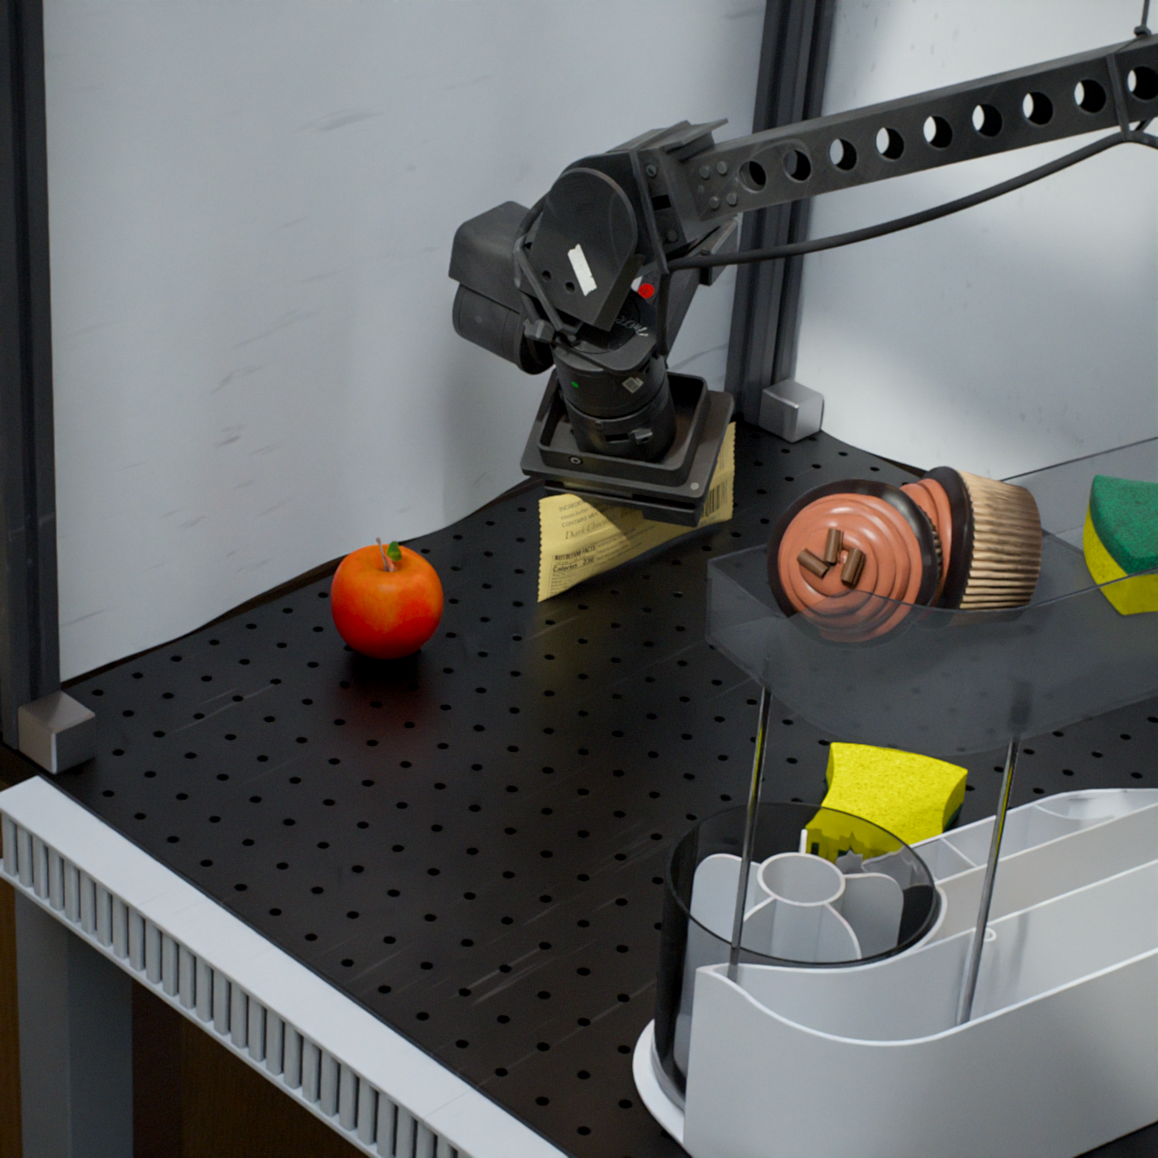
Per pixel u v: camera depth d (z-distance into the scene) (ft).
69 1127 5.113
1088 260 5.368
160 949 4.440
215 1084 6.679
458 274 4.998
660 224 4.691
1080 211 5.352
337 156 4.929
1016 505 3.644
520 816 4.685
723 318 5.954
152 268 4.688
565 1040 4.206
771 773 4.846
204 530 5.029
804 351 5.952
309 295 5.014
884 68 5.543
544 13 5.153
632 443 5.076
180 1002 4.430
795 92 5.578
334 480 5.270
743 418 5.966
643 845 4.640
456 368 5.330
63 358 4.637
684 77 5.511
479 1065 4.144
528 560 5.405
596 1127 4.047
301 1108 6.965
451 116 5.051
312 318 5.044
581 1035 4.218
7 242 4.290
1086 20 5.216
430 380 5.296
